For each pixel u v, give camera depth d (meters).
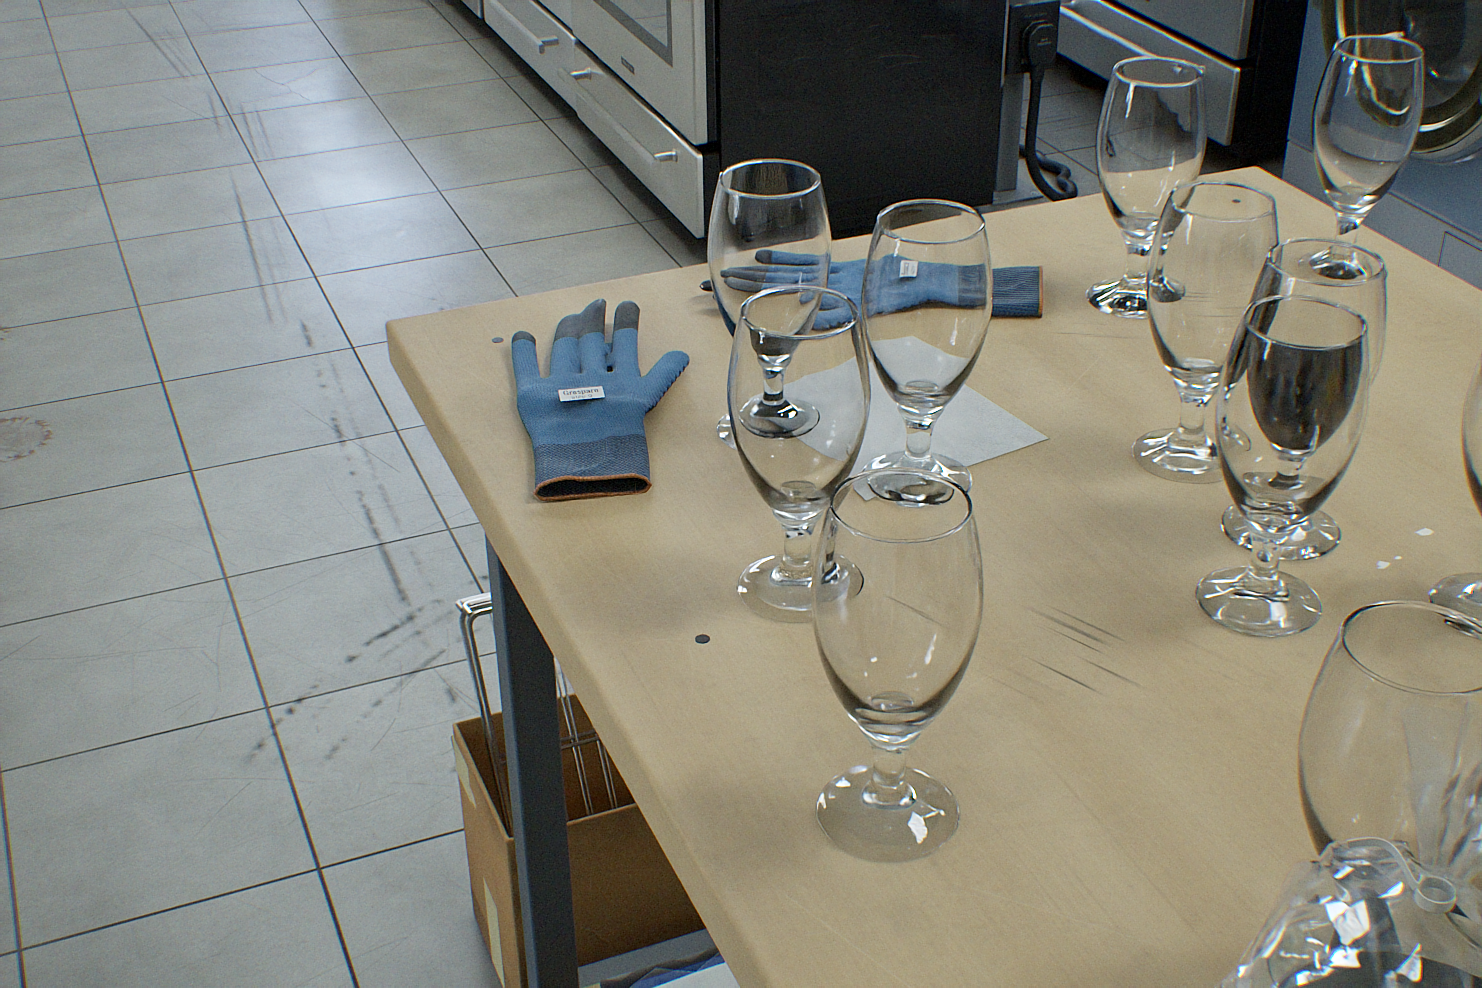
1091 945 0.844
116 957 2.022
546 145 4.143
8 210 3.841
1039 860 0.892
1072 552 1.124
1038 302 1.399
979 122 3.648
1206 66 3.942
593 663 1.031
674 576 1.105
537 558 1.123
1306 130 3.587
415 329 1.394
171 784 2.270
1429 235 3.336
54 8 5.071
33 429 3.039
